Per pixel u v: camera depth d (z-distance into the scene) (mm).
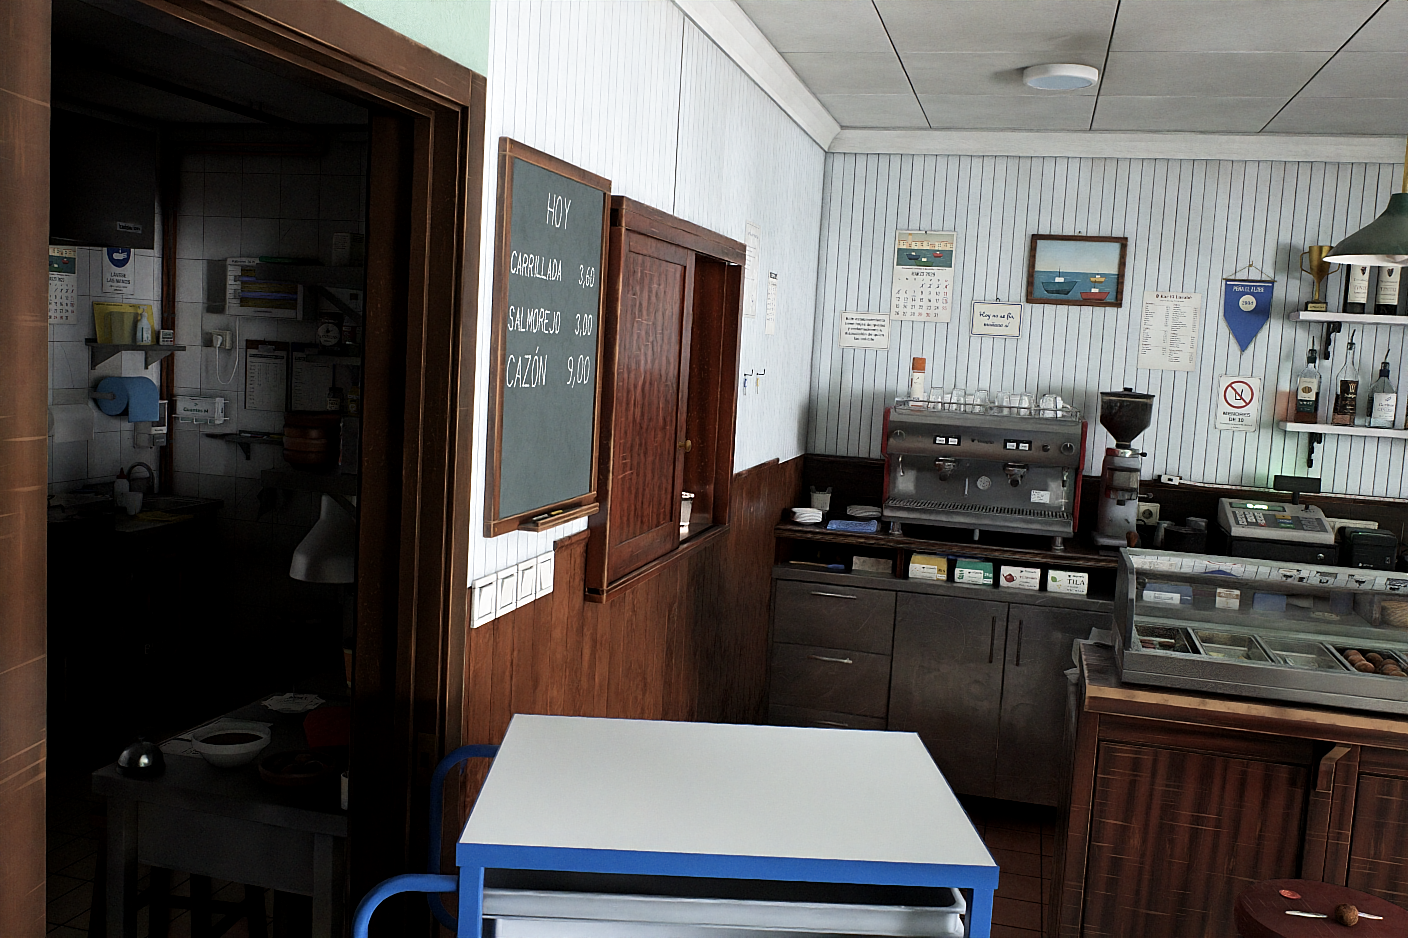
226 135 5700
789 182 4368
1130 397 4499
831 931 1453
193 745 2340
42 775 1089
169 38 3984
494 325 2084
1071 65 3645
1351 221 4524
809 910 1456
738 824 1488
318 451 2158
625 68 2630
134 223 4591
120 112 5494
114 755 4739
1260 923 2167
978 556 4736
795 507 4984
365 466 2002
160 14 1340
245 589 5860
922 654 4482
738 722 4254
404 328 1965
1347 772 2610
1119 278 4733
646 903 1450
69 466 5369
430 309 1951
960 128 4788
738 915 1454
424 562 1988
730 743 1788
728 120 3489
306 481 2131
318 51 1538
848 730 1881
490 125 2025
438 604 1987
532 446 2276
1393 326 4515
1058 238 4779
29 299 1029
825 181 5008
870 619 4521
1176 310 4701
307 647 5411
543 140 2239
